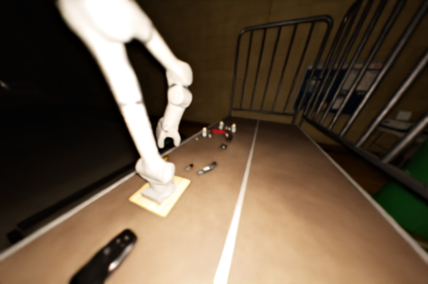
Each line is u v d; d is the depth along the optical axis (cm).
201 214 32.7
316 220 31.5
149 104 429.3
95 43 16.3
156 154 30.9
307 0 163.1
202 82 298.3
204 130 87.2
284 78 219.9
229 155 63.9
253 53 223.2
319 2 159.0
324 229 29.3
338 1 151.2
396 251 24.7
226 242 26.5
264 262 23.3
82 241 25.1
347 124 59.6
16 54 601.5
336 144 229.7
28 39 623.4
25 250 22.8
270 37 201.2
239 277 21.2
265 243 26.5
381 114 43.1
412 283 20.0
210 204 35.8
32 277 19.4
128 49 354.6
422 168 87.8
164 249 24.8
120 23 15.8
